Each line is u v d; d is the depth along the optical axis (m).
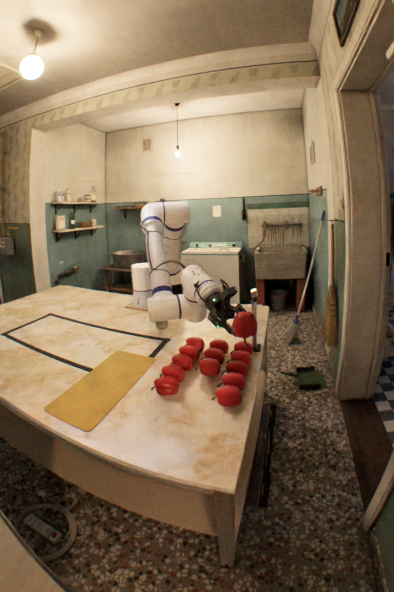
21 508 0.501
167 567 0.393
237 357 0.969
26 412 0.586
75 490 0.705
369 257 1.396
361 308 1.394
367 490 0.654
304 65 2.004
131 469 0.490
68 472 0.672
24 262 2.734
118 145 4.233
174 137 3.988
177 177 3.959
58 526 0.479
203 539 0.533
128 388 0.821
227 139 3.787
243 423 0.648
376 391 1.380
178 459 0.505
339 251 1.753
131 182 4.152
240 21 1.692
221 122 3.814
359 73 1.206
